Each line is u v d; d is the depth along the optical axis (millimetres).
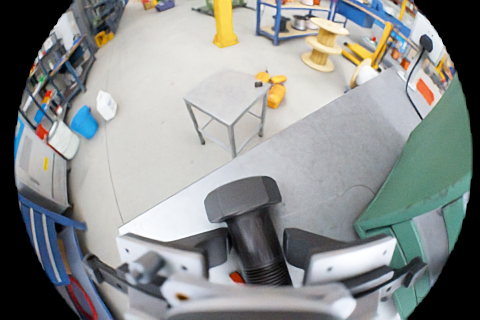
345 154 167
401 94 227
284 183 156
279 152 170
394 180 113
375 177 154
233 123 688
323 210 143
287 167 162
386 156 165
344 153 168
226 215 97
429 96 1239
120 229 133
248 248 97
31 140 453
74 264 537
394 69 277
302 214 142
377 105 204
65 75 1410
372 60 1463
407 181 84
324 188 152
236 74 816
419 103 224
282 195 151
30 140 437
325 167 161
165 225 139
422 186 57
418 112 202
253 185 104
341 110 195
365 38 1813
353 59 1620
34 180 422
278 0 1190
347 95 209
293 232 108
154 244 57
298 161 165
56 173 787
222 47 1729
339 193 149
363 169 159
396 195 87
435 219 60
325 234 133
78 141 1202
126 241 54
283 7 1284
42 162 597
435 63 123
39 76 677
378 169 158
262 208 108
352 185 152
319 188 152
